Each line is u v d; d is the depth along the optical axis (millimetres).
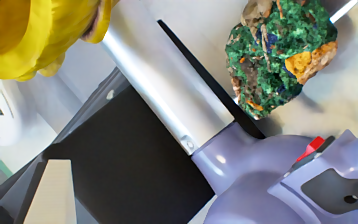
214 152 451
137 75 457
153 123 486
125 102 483
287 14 393
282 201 402
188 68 460
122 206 456
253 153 437
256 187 412
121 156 468
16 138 675
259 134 491
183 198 475
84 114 589
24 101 654
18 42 363
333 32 395
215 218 413
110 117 475
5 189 635
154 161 476
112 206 453
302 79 406
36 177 122
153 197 467
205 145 454
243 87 421
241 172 440
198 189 482
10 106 647
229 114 462
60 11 313
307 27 392
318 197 389
